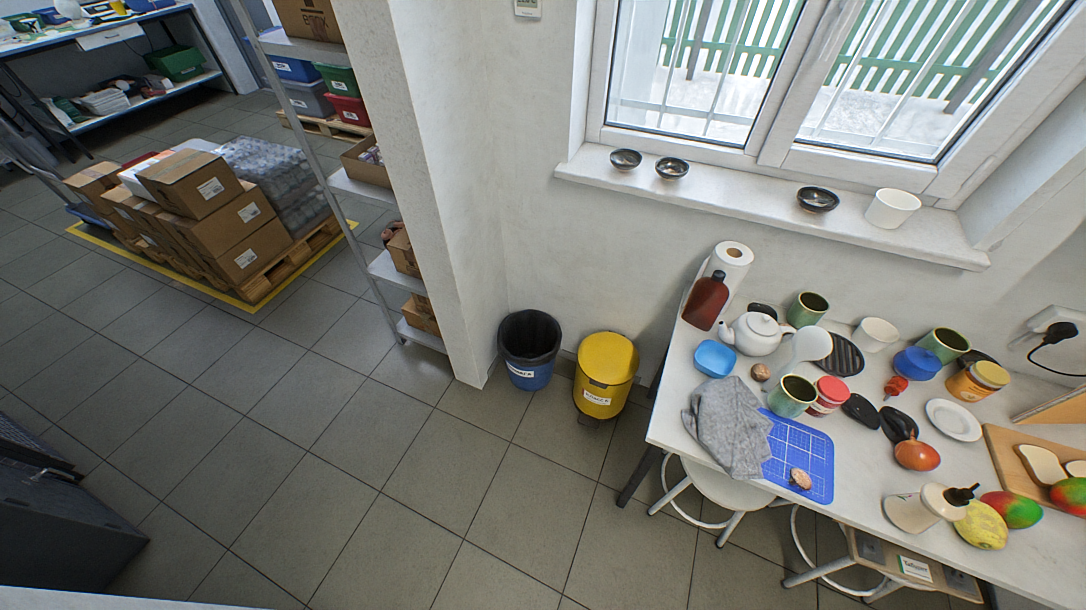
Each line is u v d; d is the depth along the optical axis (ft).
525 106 3.660
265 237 7.335
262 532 4.895
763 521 4.838
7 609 1.764
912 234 3.055
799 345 3.130
